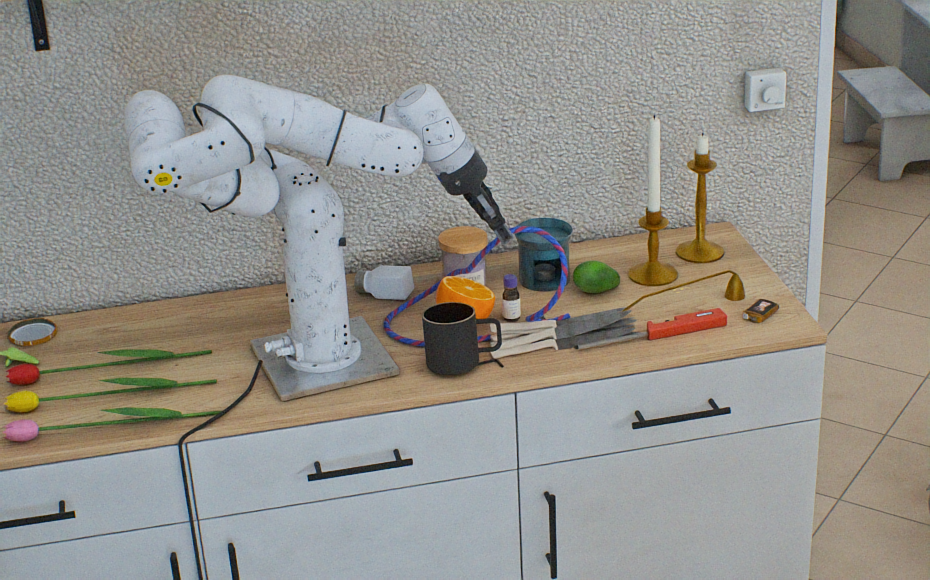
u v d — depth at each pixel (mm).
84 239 2845
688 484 2785
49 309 2890
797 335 2707
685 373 2679
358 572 2715
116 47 2704
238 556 2647
